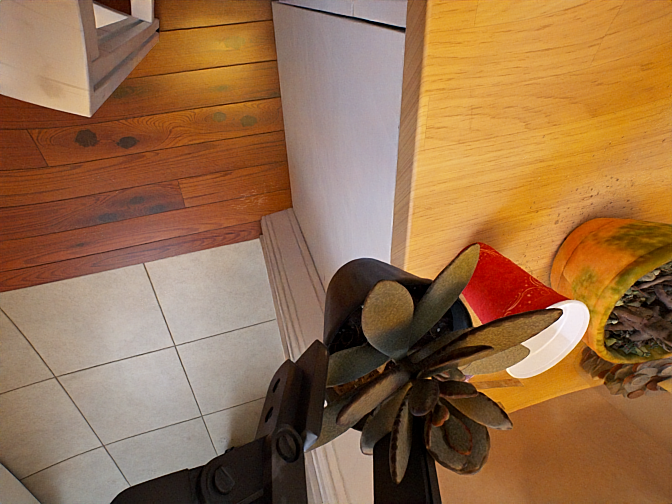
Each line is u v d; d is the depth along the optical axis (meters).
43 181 0.926
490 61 0.279
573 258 0.388
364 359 0.179
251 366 1.470
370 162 0.406
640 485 0.535
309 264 0.919
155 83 0.884
